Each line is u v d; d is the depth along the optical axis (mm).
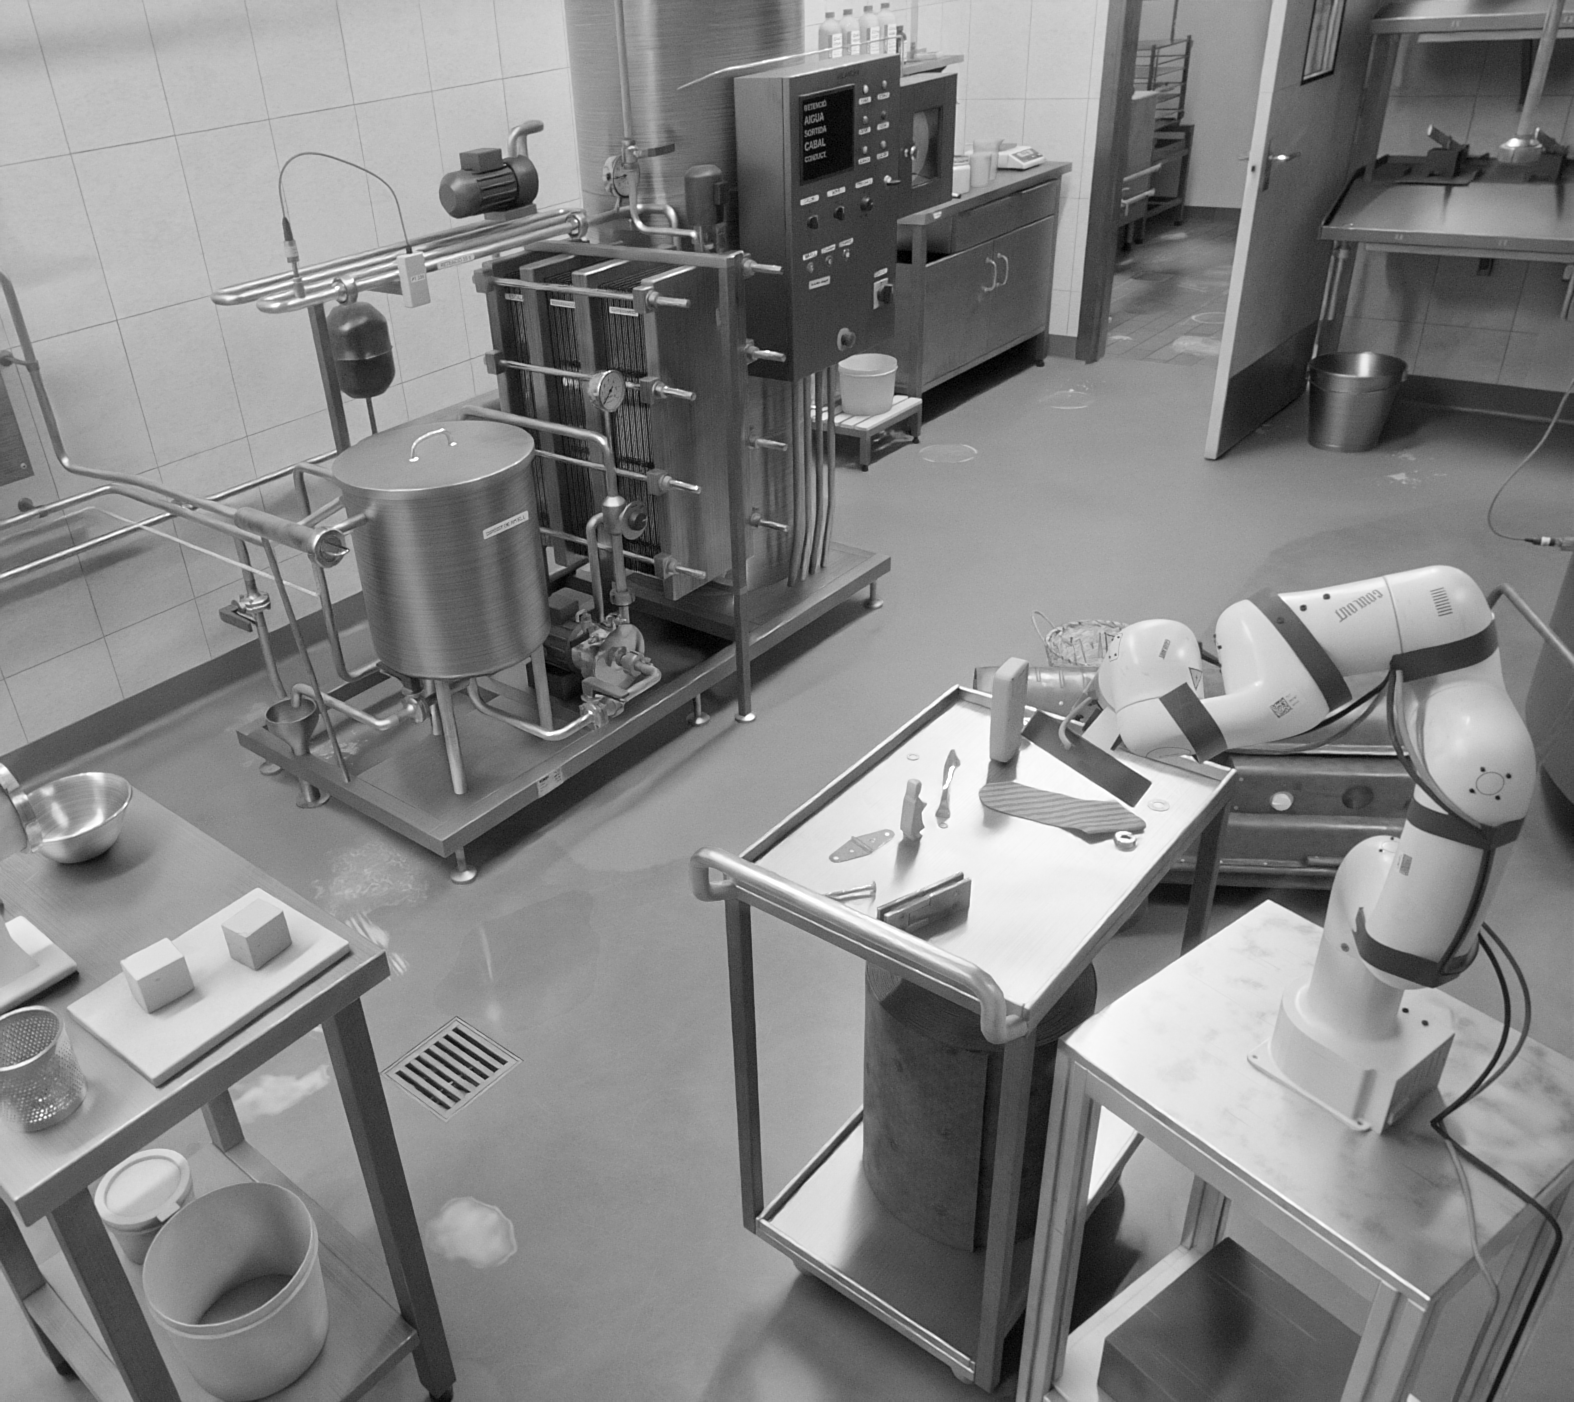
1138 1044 1406
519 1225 2179
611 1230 2155
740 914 1653
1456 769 1030
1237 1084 1348
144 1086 1335
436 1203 2233
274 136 3529
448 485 2633
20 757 3517
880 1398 1869
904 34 5248
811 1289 2029
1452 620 1058
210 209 3457
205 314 3534
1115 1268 2015
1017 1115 1459
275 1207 1832
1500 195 4350
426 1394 1934
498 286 3249
